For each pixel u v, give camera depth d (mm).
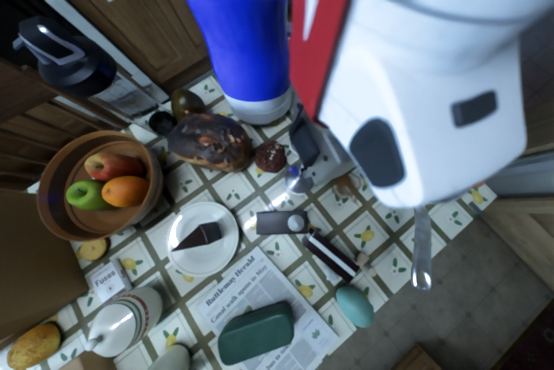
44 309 244
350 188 330
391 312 943
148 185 298
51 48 170
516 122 51
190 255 299
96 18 713
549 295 956
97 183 272
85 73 188
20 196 291
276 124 360
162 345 278
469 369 887
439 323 931
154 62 969
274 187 332
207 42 211
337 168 112
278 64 235
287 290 289
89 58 189
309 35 52
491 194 326
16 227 265
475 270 985
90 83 194
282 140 352
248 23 174
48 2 604
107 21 738
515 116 51
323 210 324
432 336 918
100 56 195
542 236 824
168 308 291
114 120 402
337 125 66
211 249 304
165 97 1156
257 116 305
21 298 229
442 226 315
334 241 310
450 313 940
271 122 361
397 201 55
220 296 287
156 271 303
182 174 338
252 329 244
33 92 295
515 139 52
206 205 308
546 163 723
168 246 293
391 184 54
